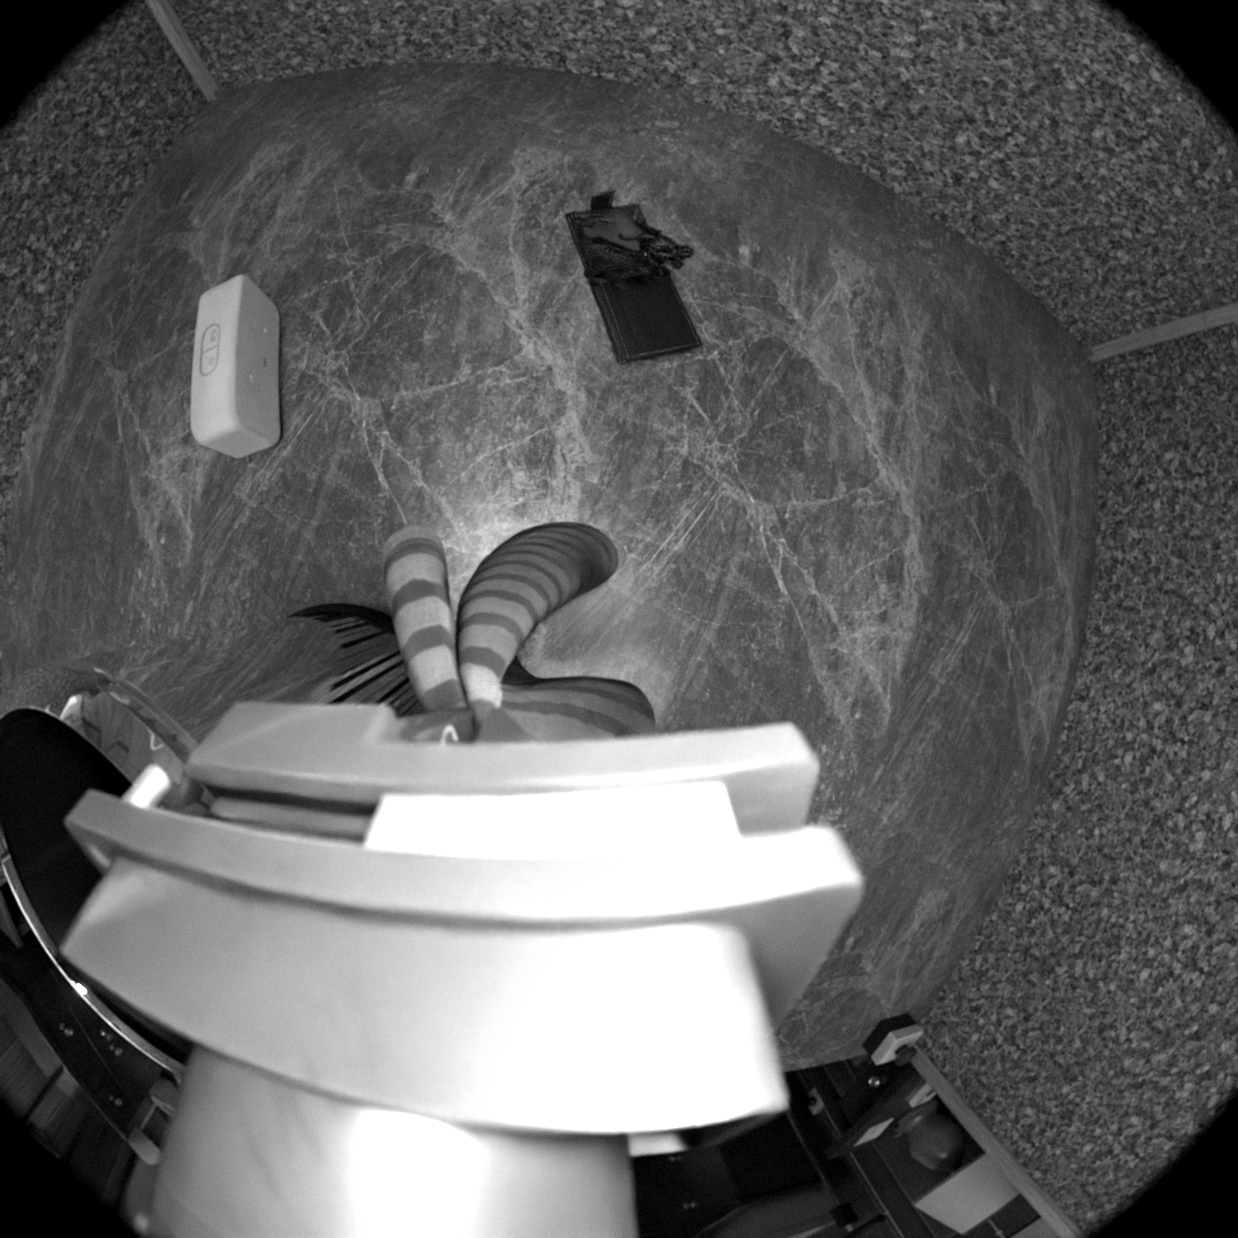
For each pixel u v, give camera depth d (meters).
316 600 0.375
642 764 0.053
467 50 0.308
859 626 0.448
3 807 0.085
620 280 0.368
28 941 0.323
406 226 0.355
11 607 0.295
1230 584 0.261
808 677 0.444
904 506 0.448
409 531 0.156
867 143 0.361
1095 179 0.204
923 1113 0.538
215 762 0.050
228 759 0.051
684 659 0.424
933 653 0.466
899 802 0.476
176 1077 0.634
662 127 0.378
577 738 0.169
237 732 0.057
